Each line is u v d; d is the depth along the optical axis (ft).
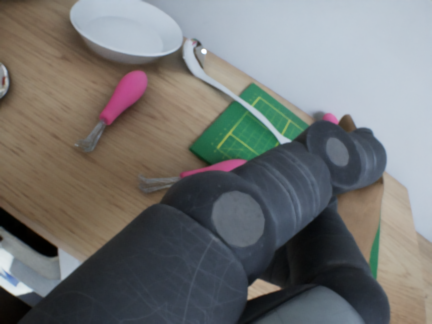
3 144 0.618
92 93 0.851
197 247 0.170
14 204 0.558
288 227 0.230
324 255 0.240
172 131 0.911
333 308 0.172
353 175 0.277
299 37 1.225
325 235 0.271
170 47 1.101
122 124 0.835
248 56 1.359
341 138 0.292
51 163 0.658
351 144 0.295
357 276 0.206
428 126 1.278
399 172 1.505
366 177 0.311
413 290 0.994
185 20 1.322
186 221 0.183
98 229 0.625
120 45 1.029
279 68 1.352
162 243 0.168
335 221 0.311
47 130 0.703
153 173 0.786
